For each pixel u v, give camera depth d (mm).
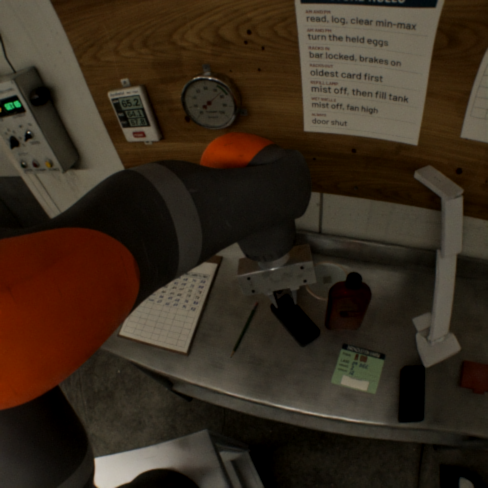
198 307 848
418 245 767
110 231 231
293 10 415
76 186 1039
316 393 666
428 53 391
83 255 200
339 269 859
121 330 834
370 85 481
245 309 830
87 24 509
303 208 445
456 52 373
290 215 422
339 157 631
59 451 228
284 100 566
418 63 412
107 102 681
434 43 376
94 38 535
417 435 995
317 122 578
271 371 716
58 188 1089
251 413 1192
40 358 159
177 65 561
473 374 588
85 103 714
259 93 569
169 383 1275
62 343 174
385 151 580
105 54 567
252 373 720
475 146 483
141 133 706
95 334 205
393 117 513
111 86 638
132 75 602
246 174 363
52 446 224
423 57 400
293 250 568
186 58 544
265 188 372
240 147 432
